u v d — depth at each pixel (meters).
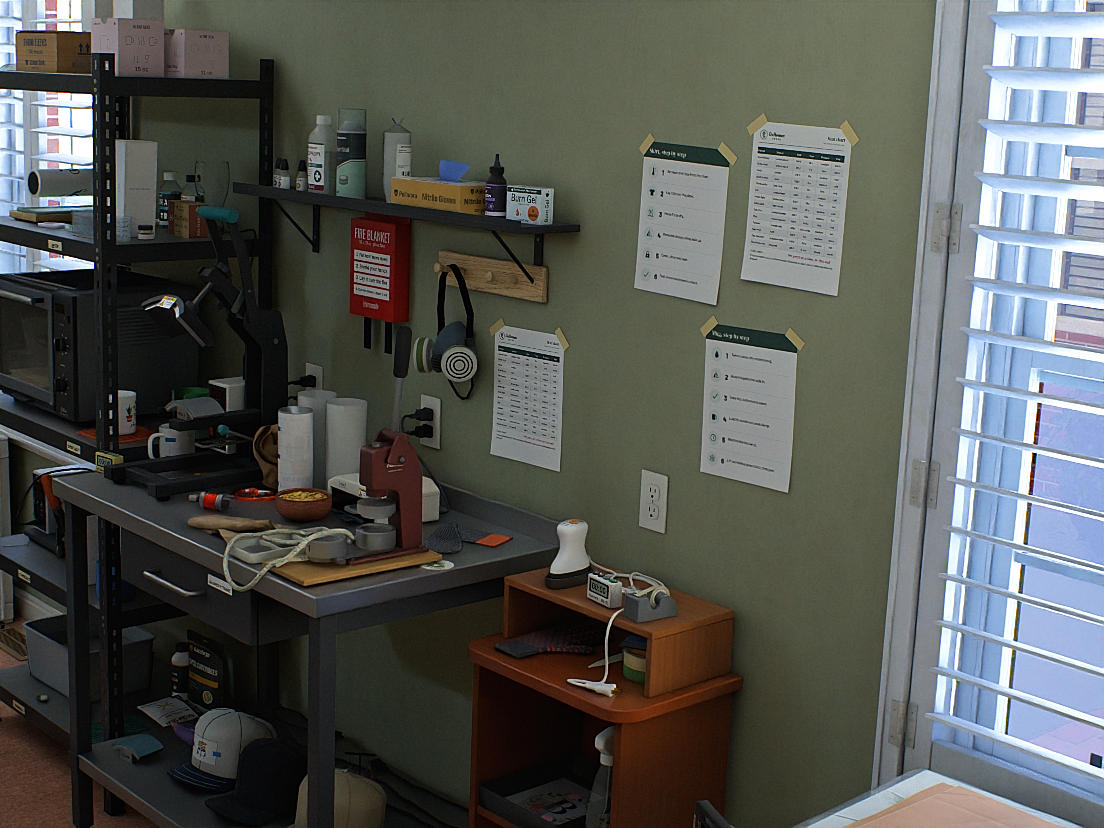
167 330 3.695
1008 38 2.568
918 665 2.696
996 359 2.684
